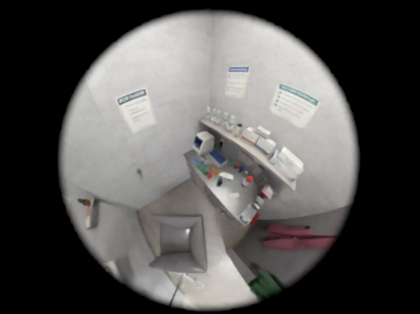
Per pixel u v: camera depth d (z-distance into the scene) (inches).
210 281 16.30
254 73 11.67
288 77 6.68
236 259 21.05
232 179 31.98
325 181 7.32
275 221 27.31
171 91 18.89
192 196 59.86
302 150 12.11
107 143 13.63
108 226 13.25
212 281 16.29
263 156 19.64
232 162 36.36
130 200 34.18
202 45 10.32
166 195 58.19
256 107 17.73
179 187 64.15
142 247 22.51
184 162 49.31
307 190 12.67
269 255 12.44
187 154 42.72
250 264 13.74
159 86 15.39
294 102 9.02
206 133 38.88
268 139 18.29
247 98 18.12
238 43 7.19
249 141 22.48
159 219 25.94
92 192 12.24
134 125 17.89
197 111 31.22
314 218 8.94
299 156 13.32
